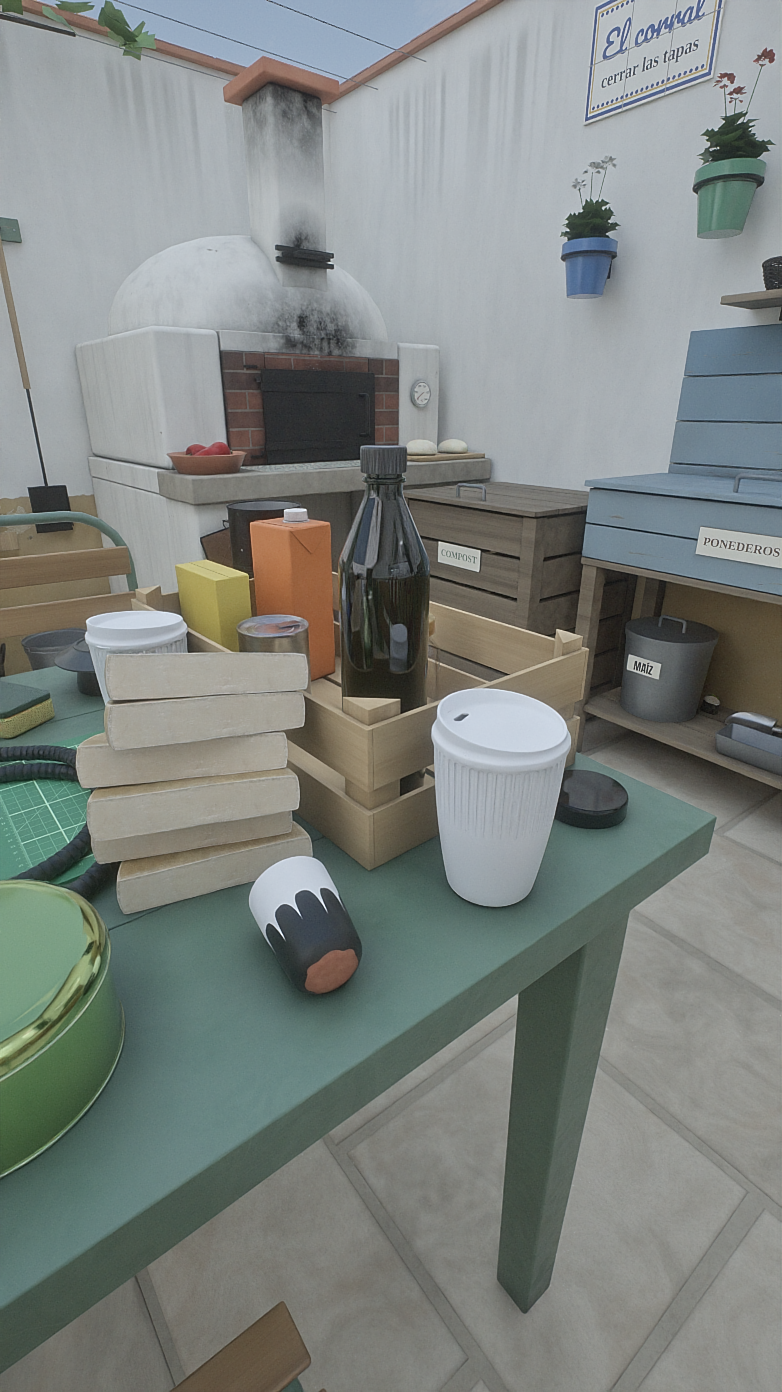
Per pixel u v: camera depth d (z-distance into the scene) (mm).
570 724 628
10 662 2866
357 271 3068
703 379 1971
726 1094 1130
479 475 2667
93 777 439
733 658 2129
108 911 464
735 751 1820
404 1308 862
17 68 2282
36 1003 302
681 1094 1130
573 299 2257
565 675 596
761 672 2071
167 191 2668
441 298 2714
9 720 696
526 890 467
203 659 445
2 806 580
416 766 501
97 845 458
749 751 1788
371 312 2581
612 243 1996
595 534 1933
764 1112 1101
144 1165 309
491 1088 1140
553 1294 875
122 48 2381
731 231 1736
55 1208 292
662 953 1421
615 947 628
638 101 1932
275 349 2277
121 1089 343
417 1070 1170
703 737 1955
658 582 2208
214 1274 895
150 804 437
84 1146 317
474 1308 862
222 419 2242
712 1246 929
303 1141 349
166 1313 858
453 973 414
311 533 766
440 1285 885
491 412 2655
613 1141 1058
